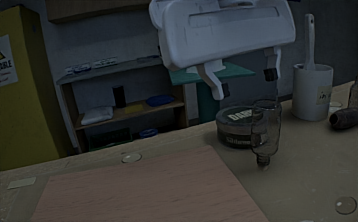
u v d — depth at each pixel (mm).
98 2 1372
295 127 381
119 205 217
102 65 1648
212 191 224
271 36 246
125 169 283
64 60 1677
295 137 347
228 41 225
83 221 194
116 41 1785
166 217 196
